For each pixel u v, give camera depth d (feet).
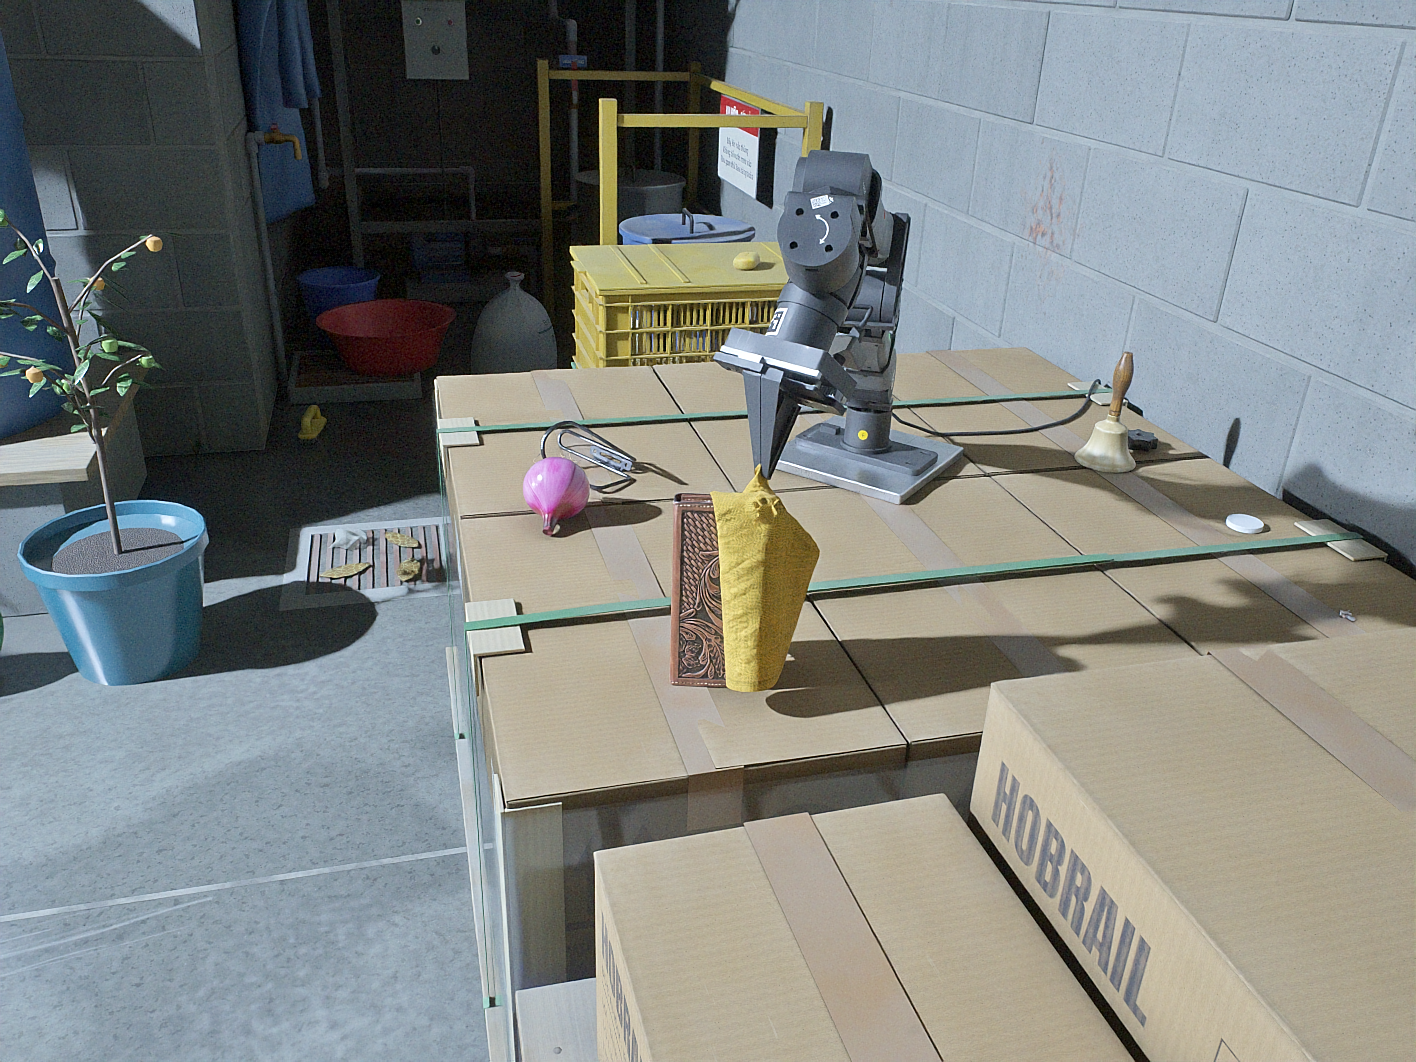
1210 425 5.536
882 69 8.806
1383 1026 1.752
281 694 7.012
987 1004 2.169
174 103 9.045
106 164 9.109
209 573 8.336
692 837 2.557
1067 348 6.676
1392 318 4.458
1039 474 5.099
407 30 13.043
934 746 3.308
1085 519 4.684
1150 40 5.726
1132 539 4.534
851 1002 2.157
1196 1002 1.956
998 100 7.174
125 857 5.711
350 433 10.867
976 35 7.370
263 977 5.075
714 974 2.210
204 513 9.217
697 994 2.165
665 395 5.851
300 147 11.962
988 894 2.429
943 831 2.603
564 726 3.288
